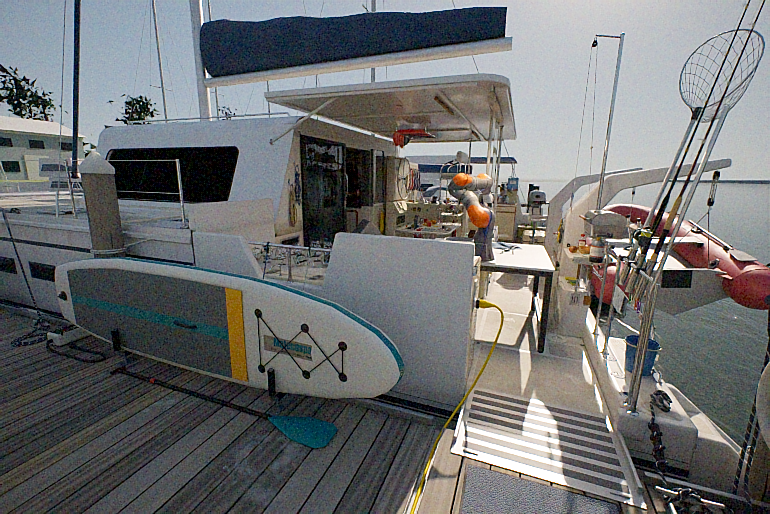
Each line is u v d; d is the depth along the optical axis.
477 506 1.548
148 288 2.394
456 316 2.205
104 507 1.522
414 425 2.056
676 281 3.732
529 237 6.372
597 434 2.000
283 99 3.504
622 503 1.581
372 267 2.353
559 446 1.905
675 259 4.585
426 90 3.031
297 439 1.913
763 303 3.212
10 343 2.962
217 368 2.297
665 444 1.911
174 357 2.436
